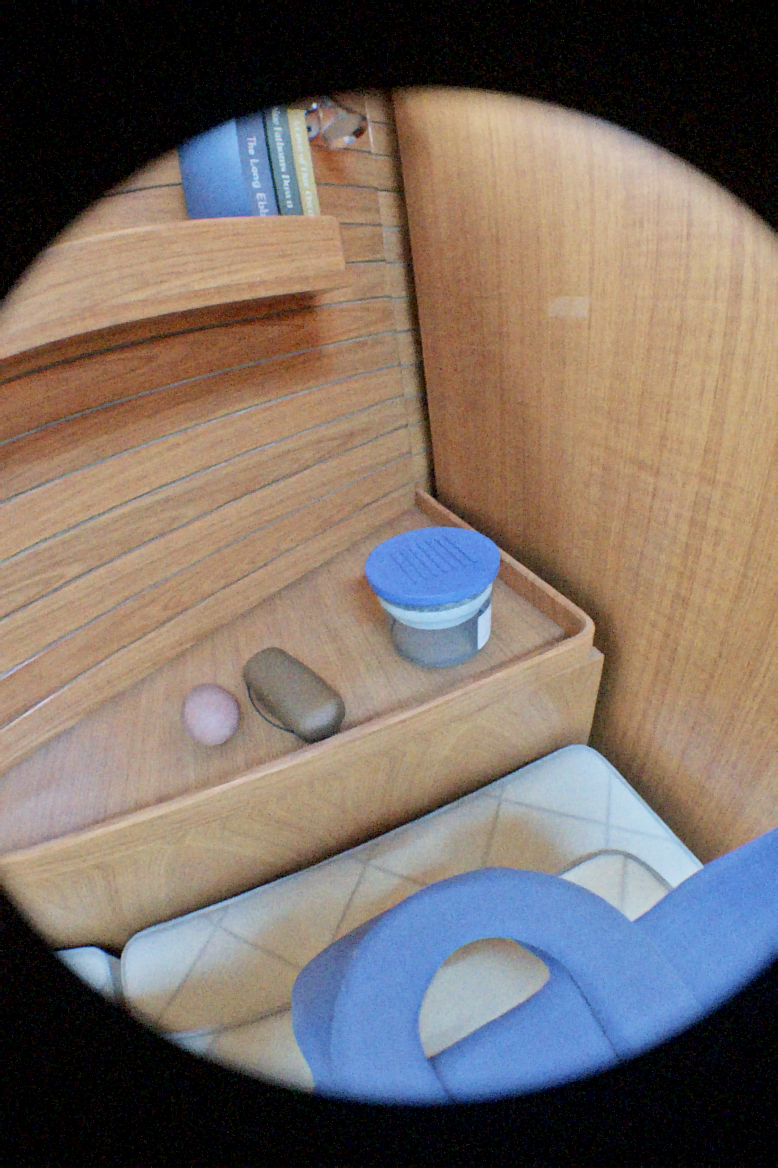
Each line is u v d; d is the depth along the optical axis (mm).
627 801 488
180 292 328
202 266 334
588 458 459
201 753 457
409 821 521
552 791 511
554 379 464
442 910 196
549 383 474
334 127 455
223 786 377
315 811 441
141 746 472
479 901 198
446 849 471
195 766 444
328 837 473
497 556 490
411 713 425
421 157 522
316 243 404
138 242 290
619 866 322
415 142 519
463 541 527
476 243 497
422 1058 137
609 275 350
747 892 169
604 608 514
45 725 485
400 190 653
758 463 293
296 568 733
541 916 186
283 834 440
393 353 763
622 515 440
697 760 441
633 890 306
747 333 266
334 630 606
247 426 594
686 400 330
